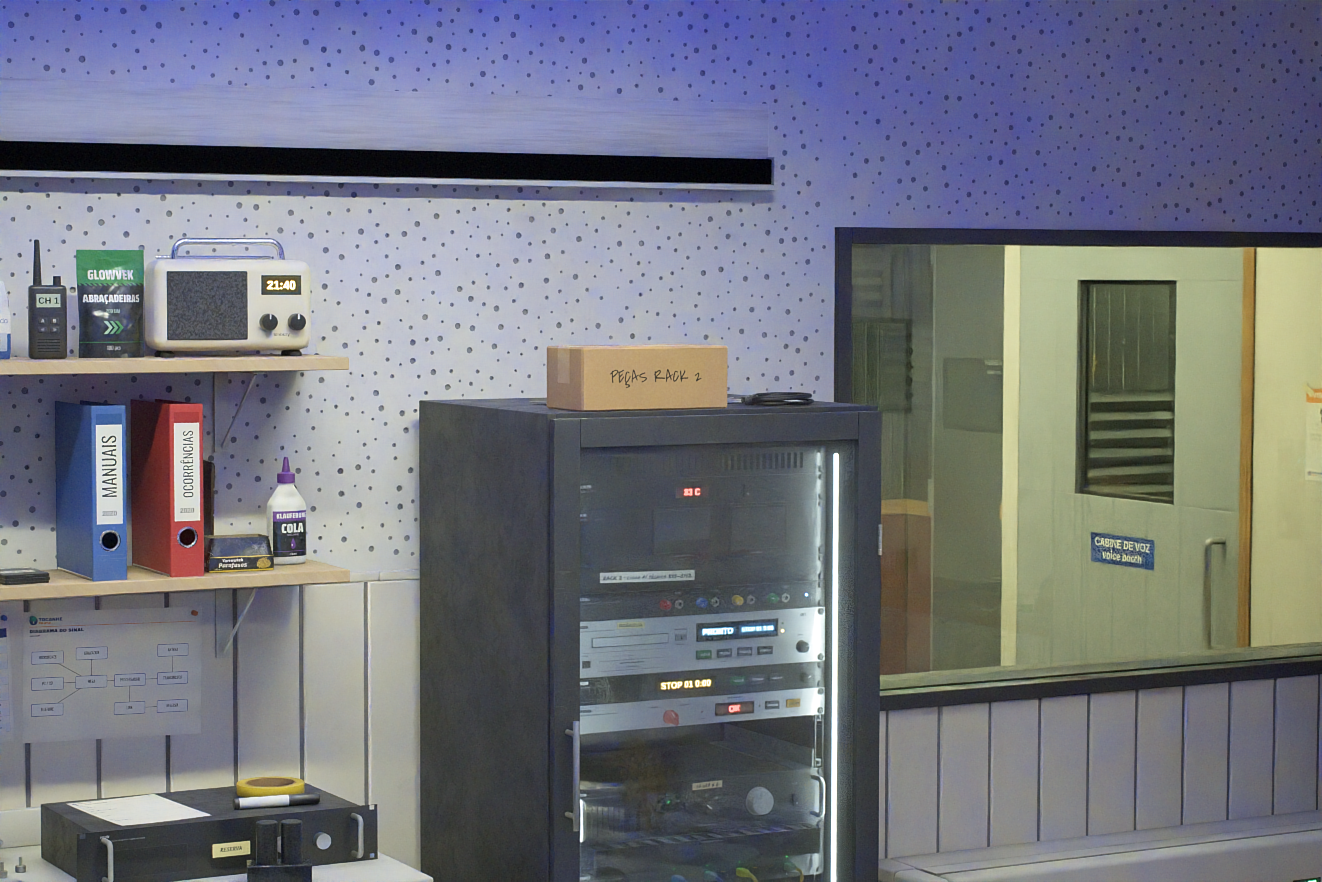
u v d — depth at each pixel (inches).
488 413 176.49
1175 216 216.53
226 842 167.44
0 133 173.33
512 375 190.88
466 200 188.56
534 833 172.14
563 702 169.82
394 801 188.45
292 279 176.85
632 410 172.68
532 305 191.29
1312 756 225.91
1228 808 222.40
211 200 180.21
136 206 177.91
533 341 191.48
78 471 171.63
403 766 188.62
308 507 184.49
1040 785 213.62
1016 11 208.54
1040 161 210.32
